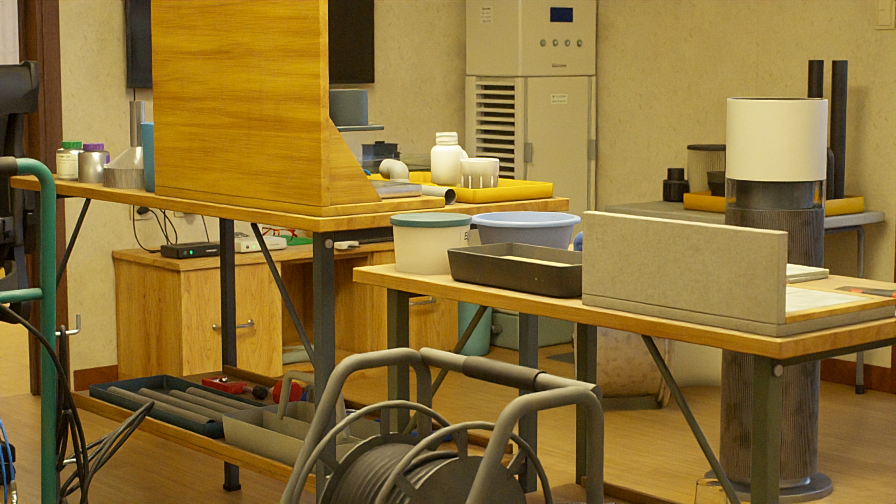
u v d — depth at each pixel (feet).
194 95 9.915
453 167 10.078
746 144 12.651
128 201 10.580
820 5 17.139
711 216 16.072
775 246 6.706
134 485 13.341
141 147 11.044
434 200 9.493
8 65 12.937
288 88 9.134
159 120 10.265
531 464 10.371
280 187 9.277
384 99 19.022
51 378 8.695
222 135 9.707
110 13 16.655
